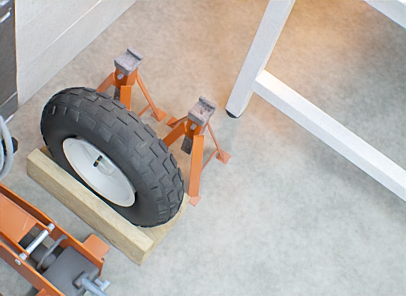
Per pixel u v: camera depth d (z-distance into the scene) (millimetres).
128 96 1995
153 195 1681
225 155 2142
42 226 1808
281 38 2407
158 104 2200
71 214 1977
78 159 1879
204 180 2093
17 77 1966
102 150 1670
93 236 1875
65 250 1821
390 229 2106
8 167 1339
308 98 2300
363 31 2483
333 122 1993
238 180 2110
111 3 2213
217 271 1958
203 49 2333
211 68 2299
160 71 2263
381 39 2478
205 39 2355
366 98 2337
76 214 1970
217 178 2103
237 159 2146
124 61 1928
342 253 2043
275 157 2170
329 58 2397
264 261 1994
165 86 2237
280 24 1823
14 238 1781
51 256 1820
